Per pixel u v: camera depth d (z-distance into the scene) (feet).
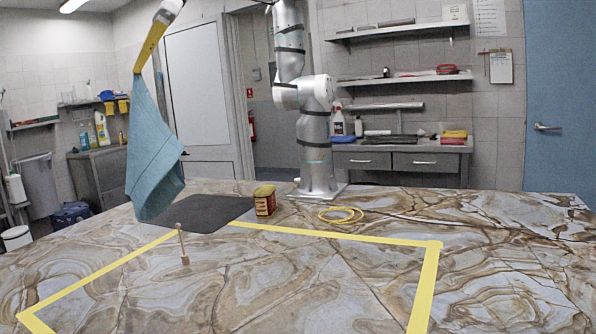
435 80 7.060
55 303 1.983
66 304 1.978
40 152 10.012
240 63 10.096
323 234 2.849
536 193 3.152
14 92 8.996
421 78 6.532
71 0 9.042
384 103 7.808
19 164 8.397
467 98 6.845
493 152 6.848
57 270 2.474
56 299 2.032
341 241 2.682
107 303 2.005
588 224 2.285
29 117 9.561
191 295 2.084
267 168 17.196
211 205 3.911
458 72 6.251
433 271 2.074
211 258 2.589
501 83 6.335
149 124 2.099
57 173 10.631
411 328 1.583
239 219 3.392
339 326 1.680
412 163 6.528
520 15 5.786
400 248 2.448
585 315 1.362
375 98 7.903
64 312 1.884
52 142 10.403
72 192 11.191
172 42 10.239
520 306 1.567
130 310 1.929
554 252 2.007
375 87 7.829
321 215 3.290
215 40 9.523
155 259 2.630
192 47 9.947
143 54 2.013
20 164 8.407
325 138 3.750
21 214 8.360
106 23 11.892
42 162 8.838
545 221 2.494
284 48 3.584
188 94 10.491
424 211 3.097
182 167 11.407
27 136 9.546
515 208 2.864
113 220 3.672
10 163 8.033
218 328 1.742
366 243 2.597
